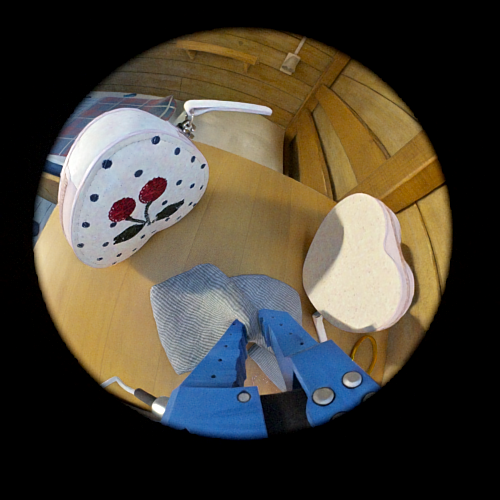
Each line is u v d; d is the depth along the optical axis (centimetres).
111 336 8.2
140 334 9.1
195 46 45.5
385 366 14.1
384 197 20.3
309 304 14.5
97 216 5.5
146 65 60.5
